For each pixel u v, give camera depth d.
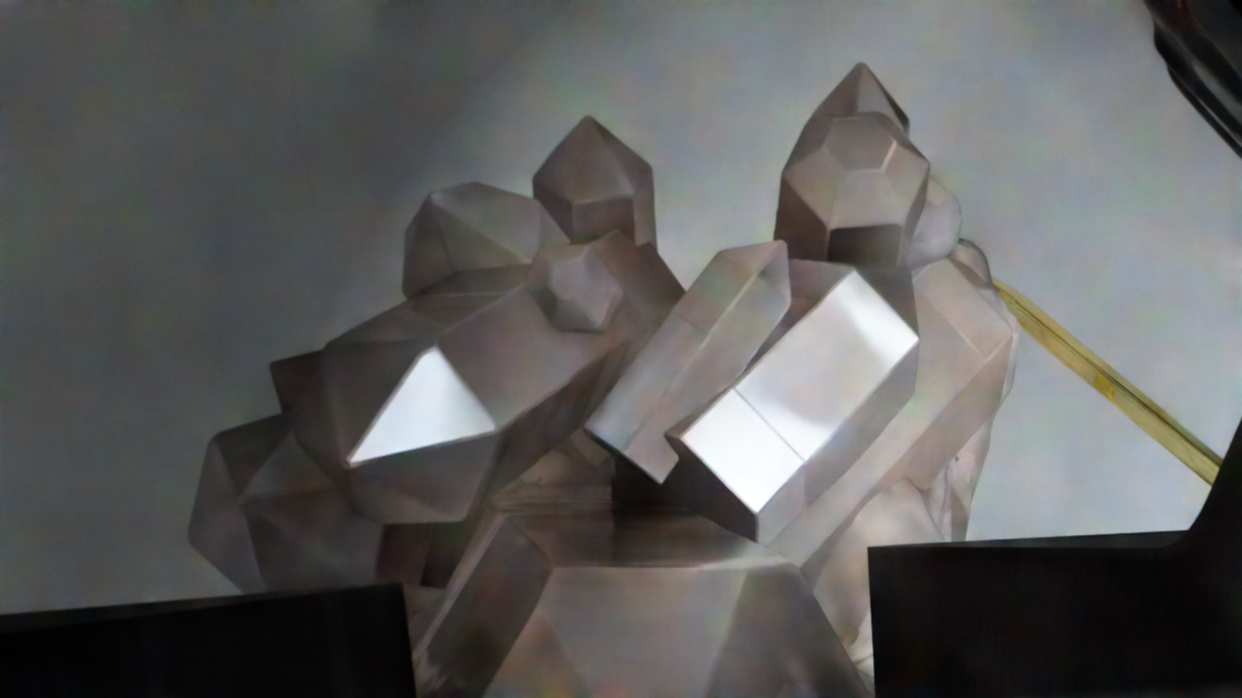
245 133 0.229
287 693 0.095
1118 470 0.328
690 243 0.264
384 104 0.234
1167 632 0.072
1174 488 0.337
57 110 0.219
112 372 0.243
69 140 0.222
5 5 0.210
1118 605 0.077
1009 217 0.283
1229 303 0.313
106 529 0.258
